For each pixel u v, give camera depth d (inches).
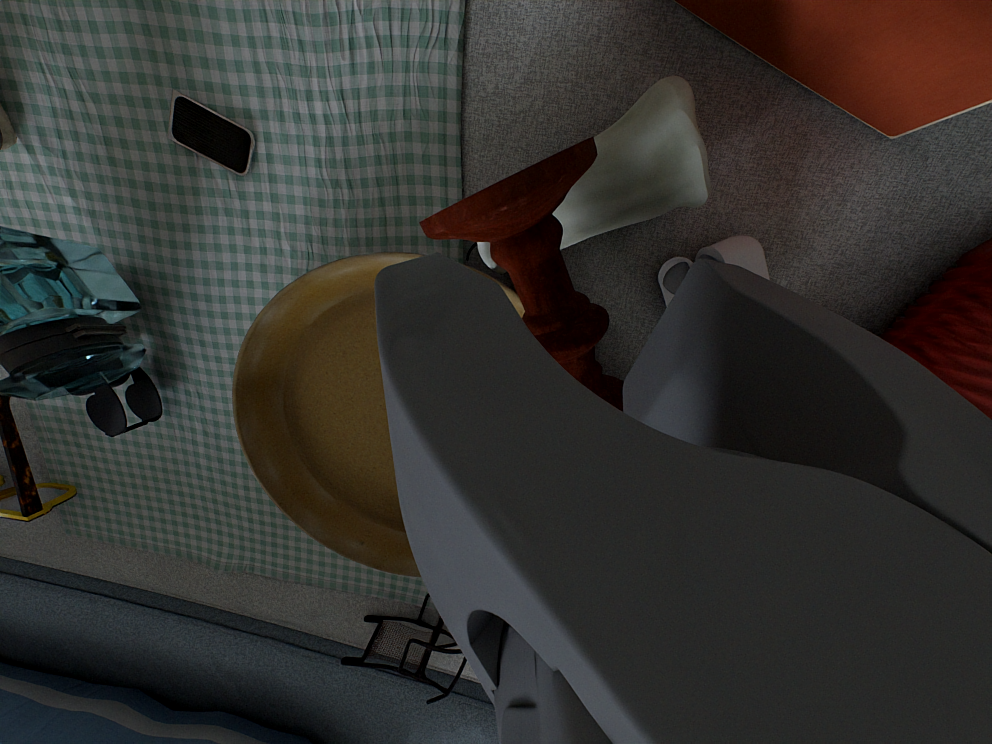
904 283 8.48
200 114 9.43
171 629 16.64
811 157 8.06
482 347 2.42
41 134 10.40
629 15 7.81
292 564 13.86
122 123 9.98
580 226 7.60
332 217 9.86
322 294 9.41
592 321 6.57
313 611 14.63
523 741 2.08
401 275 3.26
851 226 8.31
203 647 16.48
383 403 10.63
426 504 2.41
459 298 2.92
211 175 10.02
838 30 6.30
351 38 8.59
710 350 3.98
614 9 7.82
